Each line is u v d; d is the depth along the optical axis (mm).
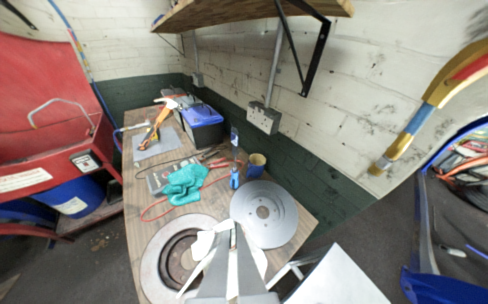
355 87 250
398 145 178
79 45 648
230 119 762
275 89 426
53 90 641
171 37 1019
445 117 141
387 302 324
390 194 1643
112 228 1015
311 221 458
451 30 117
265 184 524
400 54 166
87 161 622
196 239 379
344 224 1282
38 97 605
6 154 624
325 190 405
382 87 211
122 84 996
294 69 346
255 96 518
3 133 643
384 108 220
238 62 522
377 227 1256
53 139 753
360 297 350
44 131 693
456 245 1040
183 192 481
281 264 349
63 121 831
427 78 146
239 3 222
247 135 674
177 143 726
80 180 816
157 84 1172
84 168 627
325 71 286
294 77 356
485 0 106
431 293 670
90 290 651
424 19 126
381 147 246
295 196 536
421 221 1249
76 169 633
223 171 606
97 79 861
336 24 227
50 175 545
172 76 1214
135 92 1093
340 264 449
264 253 369
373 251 1058
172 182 459
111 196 1060
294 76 354
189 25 521
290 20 297
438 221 1263
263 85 462
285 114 431
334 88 285
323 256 490
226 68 607
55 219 888
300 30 290
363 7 176
